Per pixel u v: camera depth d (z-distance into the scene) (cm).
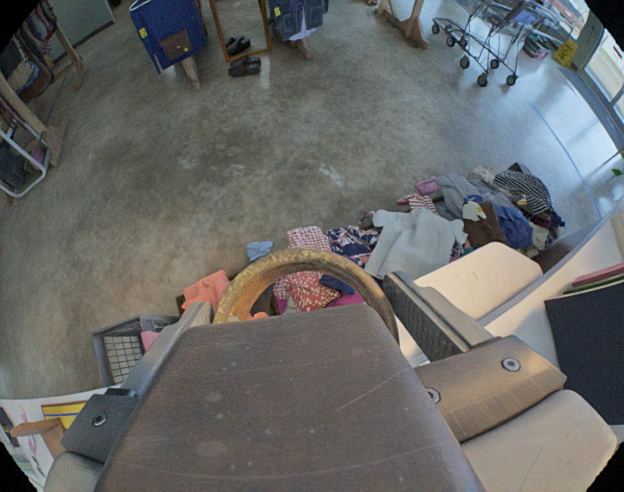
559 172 149.7
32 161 125.9
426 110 160.8
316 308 89.8
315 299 89.4
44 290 119.5
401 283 11.5
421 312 9.1
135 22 98.0
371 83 168.3
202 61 180.4
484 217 90.5
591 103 200.0
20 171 128.9
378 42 188.6
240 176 142.3
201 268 125.9
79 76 182.3
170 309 119.3
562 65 222.4
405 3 227.7
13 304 114.3
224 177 142.2
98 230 132.5
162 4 99.6
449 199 105.2
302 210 135.7
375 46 186.0
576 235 94.5
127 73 183.7
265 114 157.3
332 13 207.6
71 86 190.7
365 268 93.5
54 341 109.7
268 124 154.5
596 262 32.6
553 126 167.3
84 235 131.6
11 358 100.3
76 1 149.7
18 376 96.8
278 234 131.6
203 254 128.2
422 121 157.1
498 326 30.0
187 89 168.5
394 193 139.3
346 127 153.7
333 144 149.3
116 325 82.1
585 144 165.5
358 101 161.6
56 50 208.3
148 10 97.1
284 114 157.2
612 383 14.5
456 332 7.2
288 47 183.6
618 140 182.9
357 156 146.7
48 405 29.6
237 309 13.1
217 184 140.8
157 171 144.6
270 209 135.9
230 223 133.4
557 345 26.8
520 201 97.6
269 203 137.0
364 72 172.5
